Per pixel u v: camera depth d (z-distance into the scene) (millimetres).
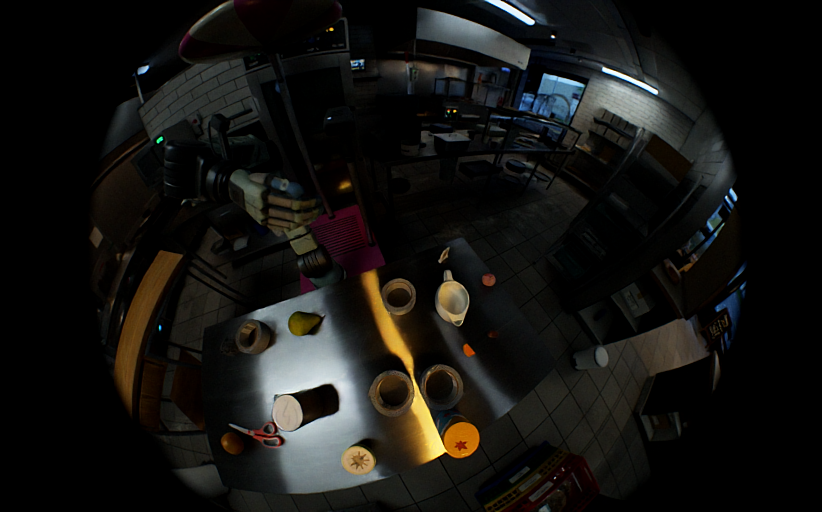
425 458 248
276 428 246
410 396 316
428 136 1674
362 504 421
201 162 114
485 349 421
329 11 216
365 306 496
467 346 412
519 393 338
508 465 595
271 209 166
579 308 1168
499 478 495
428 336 446
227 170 140
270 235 1525
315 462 213
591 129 2345
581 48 1174
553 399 857
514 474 479
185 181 114
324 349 406
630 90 1251
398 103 1023
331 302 497
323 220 1141
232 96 735
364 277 561
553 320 1276
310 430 267
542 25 1090
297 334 382
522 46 1700
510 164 2616
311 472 192
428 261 612
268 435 225
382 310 491
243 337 367
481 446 716
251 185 149
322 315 468
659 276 533
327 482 182
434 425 301
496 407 321
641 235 870
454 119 2731
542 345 417
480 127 1928
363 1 1072
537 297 1431
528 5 744
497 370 383
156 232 876
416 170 2980
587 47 1039
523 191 2492
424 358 408
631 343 992
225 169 137
